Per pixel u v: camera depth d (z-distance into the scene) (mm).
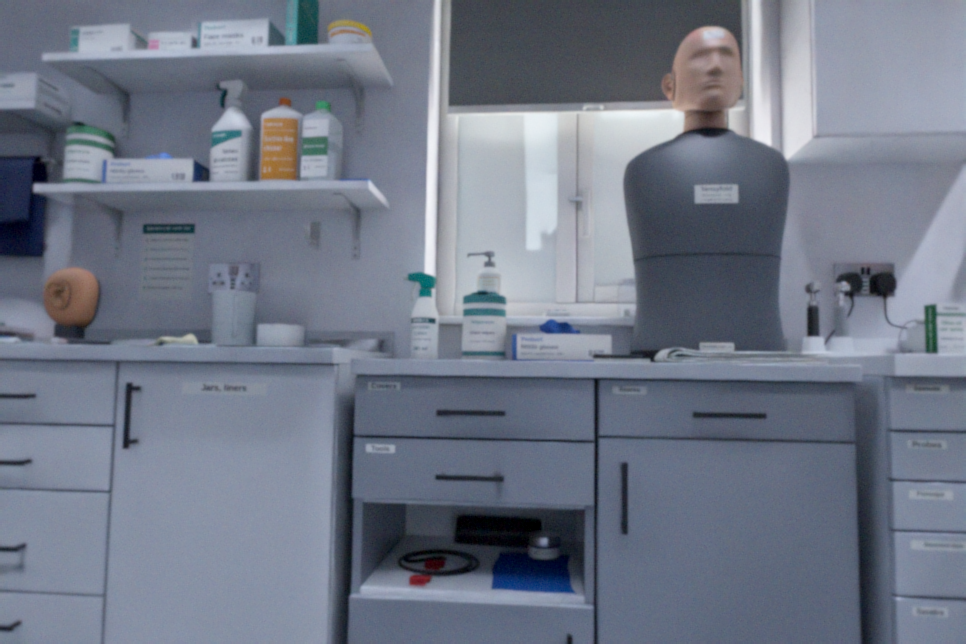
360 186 1514
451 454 1207
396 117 1729
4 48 1845
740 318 1349
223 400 1242
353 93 1744
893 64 1420
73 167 1620
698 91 1397
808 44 1467
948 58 1411
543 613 1172
